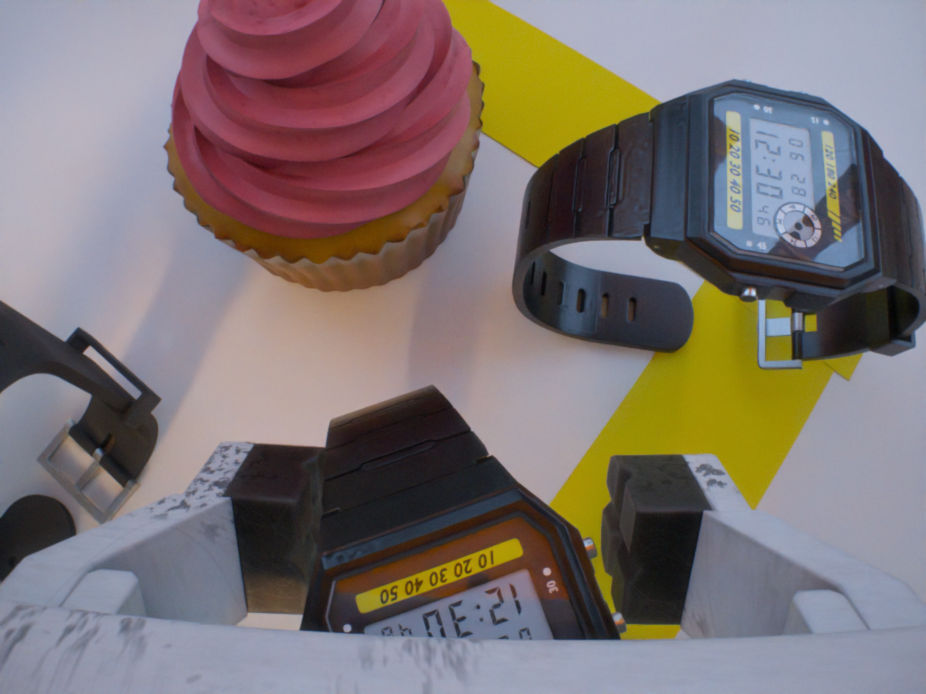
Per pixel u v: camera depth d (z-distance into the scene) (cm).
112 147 16.5
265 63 10.1
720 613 8.0
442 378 14.8
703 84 17.3
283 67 10.1
